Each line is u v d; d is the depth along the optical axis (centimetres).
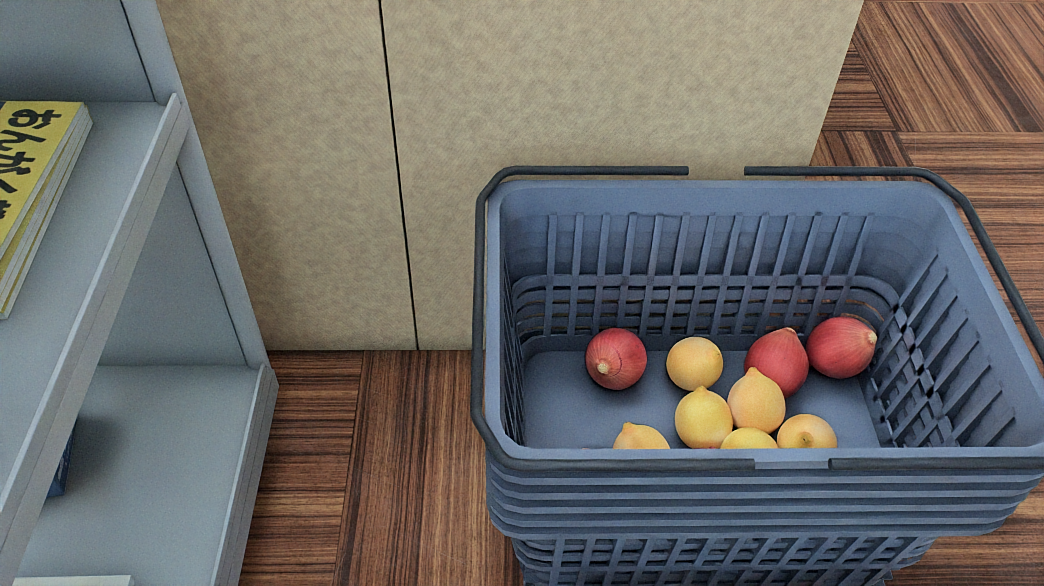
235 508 87.2
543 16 83.9
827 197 91.9
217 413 95.0
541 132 94.1
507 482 72.7
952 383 87.0
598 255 97.1
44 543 84.6
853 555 87.0
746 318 104.2
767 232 95.6
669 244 96.4
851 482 71.9
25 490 48.6
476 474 108.6
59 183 64.7
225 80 88.7
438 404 115.5
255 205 101.2
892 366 97.6
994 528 78.5
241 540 89.2
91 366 56.4
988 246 84.1
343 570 99.9
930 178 91.3
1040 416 73.2
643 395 101.8
